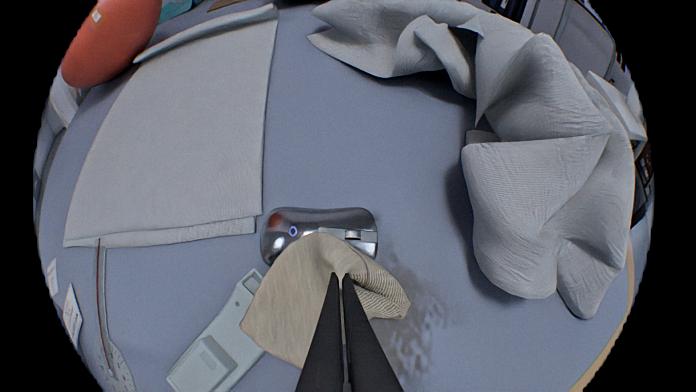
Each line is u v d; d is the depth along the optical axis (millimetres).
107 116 356
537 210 158
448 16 288
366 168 269
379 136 292
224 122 307
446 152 280
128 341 161
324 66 374
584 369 117
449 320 187
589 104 128
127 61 422
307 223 207
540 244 150
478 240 200
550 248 155
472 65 284
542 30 1383
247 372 165
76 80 280
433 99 330
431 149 282
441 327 185
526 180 161
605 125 114
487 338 175
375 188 256
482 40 236
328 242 174
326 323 109
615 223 123
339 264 156
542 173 157
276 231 207
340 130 297
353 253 168
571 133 142
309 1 584
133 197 249
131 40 368
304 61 385
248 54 405
